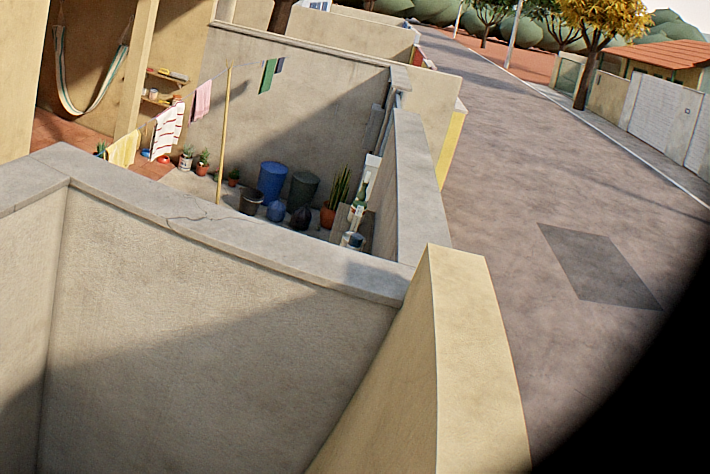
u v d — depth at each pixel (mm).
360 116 5111
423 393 542
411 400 575
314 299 1072
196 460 1214
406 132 2440
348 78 5181
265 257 1117
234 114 5798
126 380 1335
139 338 1309
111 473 1380
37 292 1367
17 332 1297
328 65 5286
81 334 1414
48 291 1427
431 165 1947
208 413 1198
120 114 4580
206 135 5964
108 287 1358
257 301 1141
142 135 6385
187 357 1234
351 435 803
